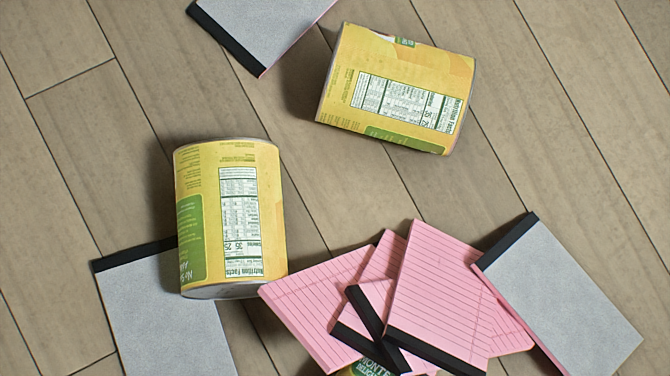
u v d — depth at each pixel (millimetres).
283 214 868
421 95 820
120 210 857
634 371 872
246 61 882
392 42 833
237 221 787
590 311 863
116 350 836
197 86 881
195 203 796
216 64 886
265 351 847
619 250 890
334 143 884
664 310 884
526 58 913
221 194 791
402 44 835
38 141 861
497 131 899
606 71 918
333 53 888
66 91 870
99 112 870
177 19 890
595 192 897
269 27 890
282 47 888
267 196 803
